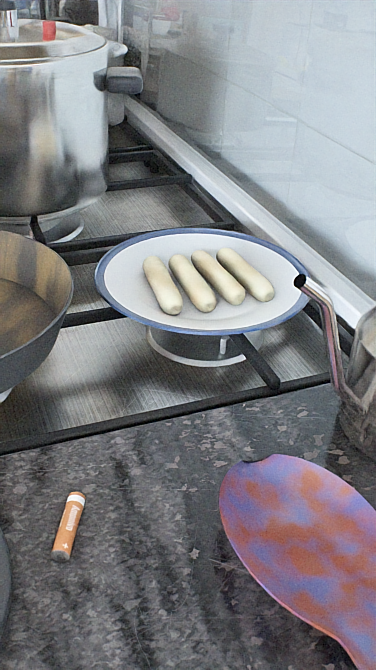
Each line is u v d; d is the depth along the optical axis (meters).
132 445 0.435
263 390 0.516
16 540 0.367
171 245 0.668
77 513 0.374
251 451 0.435
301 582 0.341
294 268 0.627
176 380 0.578
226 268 0.629
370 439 0.425
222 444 0.440
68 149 0.701
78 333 0.633
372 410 0.415
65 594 0.340
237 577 0.353
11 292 0.597
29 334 0.541
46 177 0.701
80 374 0.579
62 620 0.327
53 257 0.577
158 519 0.384
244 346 0.550
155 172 1.006
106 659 0.311
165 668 0.309
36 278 0.596
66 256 0.694
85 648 0.315
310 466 0.405
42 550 0.362
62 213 0.736
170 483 0.408
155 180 0.865
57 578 0.348
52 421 0.526
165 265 0.645
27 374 0.494
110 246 0.716
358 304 0.593
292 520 0.379
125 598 0.339
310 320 0.669
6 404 0.541
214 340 0.616
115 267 0.619
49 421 0.526
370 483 0.414
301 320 0.668
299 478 0.402
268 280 0.623
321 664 0.313
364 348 0.409
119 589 0.344
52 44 0.655
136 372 0.585
